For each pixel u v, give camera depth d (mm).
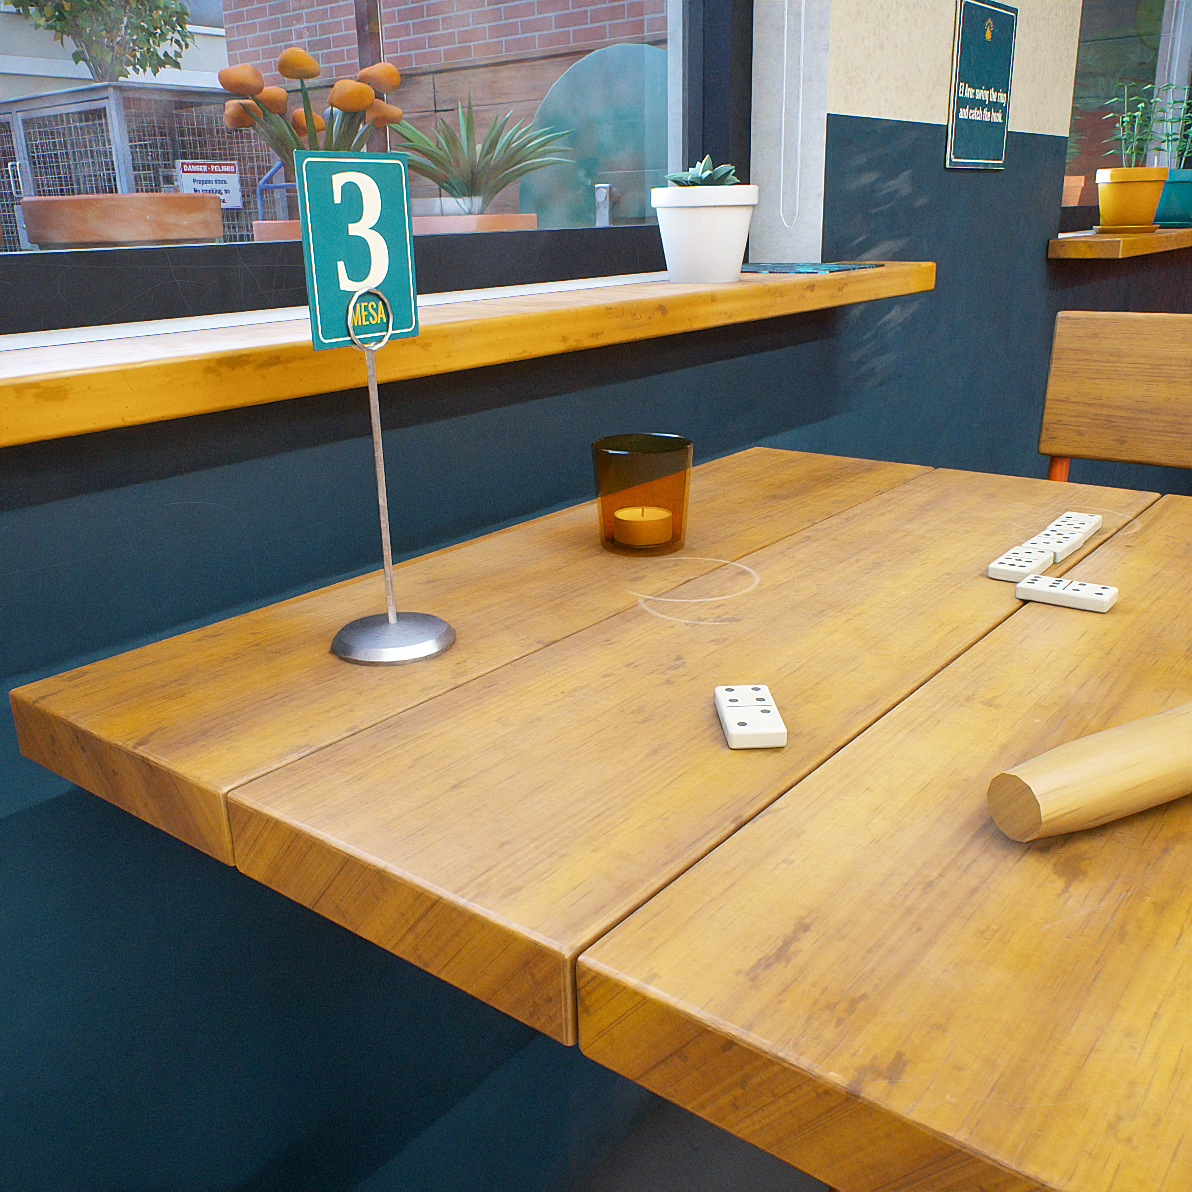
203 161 5084
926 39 1343
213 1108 792
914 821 411
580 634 602
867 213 1306
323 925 842
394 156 539
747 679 539
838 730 484
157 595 686
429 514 850
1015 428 1836
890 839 400
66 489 630
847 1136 293
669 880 383
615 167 1578
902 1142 282
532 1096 1098
